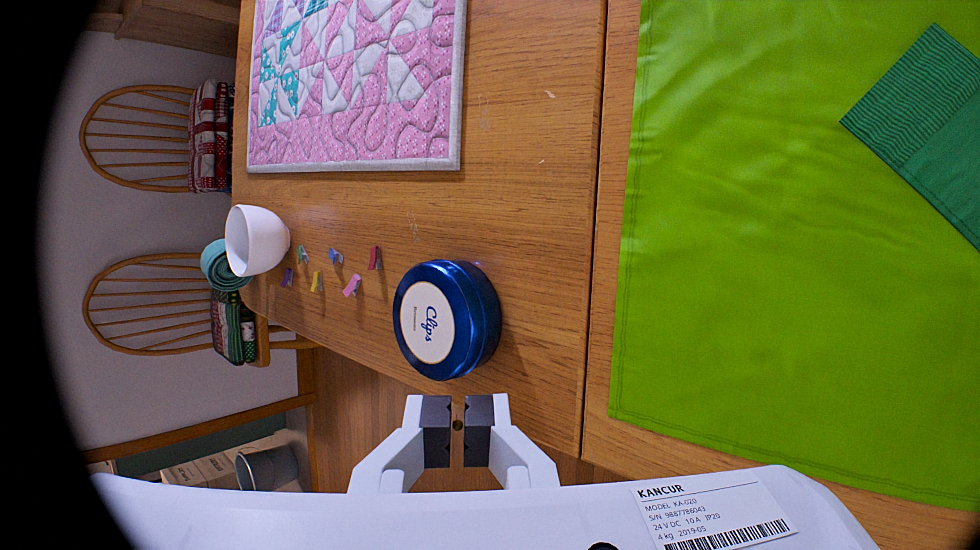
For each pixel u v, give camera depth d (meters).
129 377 1.508
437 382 0.465
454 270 0.393
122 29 1.259
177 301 1.560
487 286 0.404
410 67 0.461
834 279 0.257
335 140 0.550
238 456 2.233
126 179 1.465
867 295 0.247
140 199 1.512
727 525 0.101
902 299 0.236
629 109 0.328
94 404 1.391
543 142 0.374
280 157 0.642
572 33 0.353
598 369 0.353
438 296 0.390
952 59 0.213
